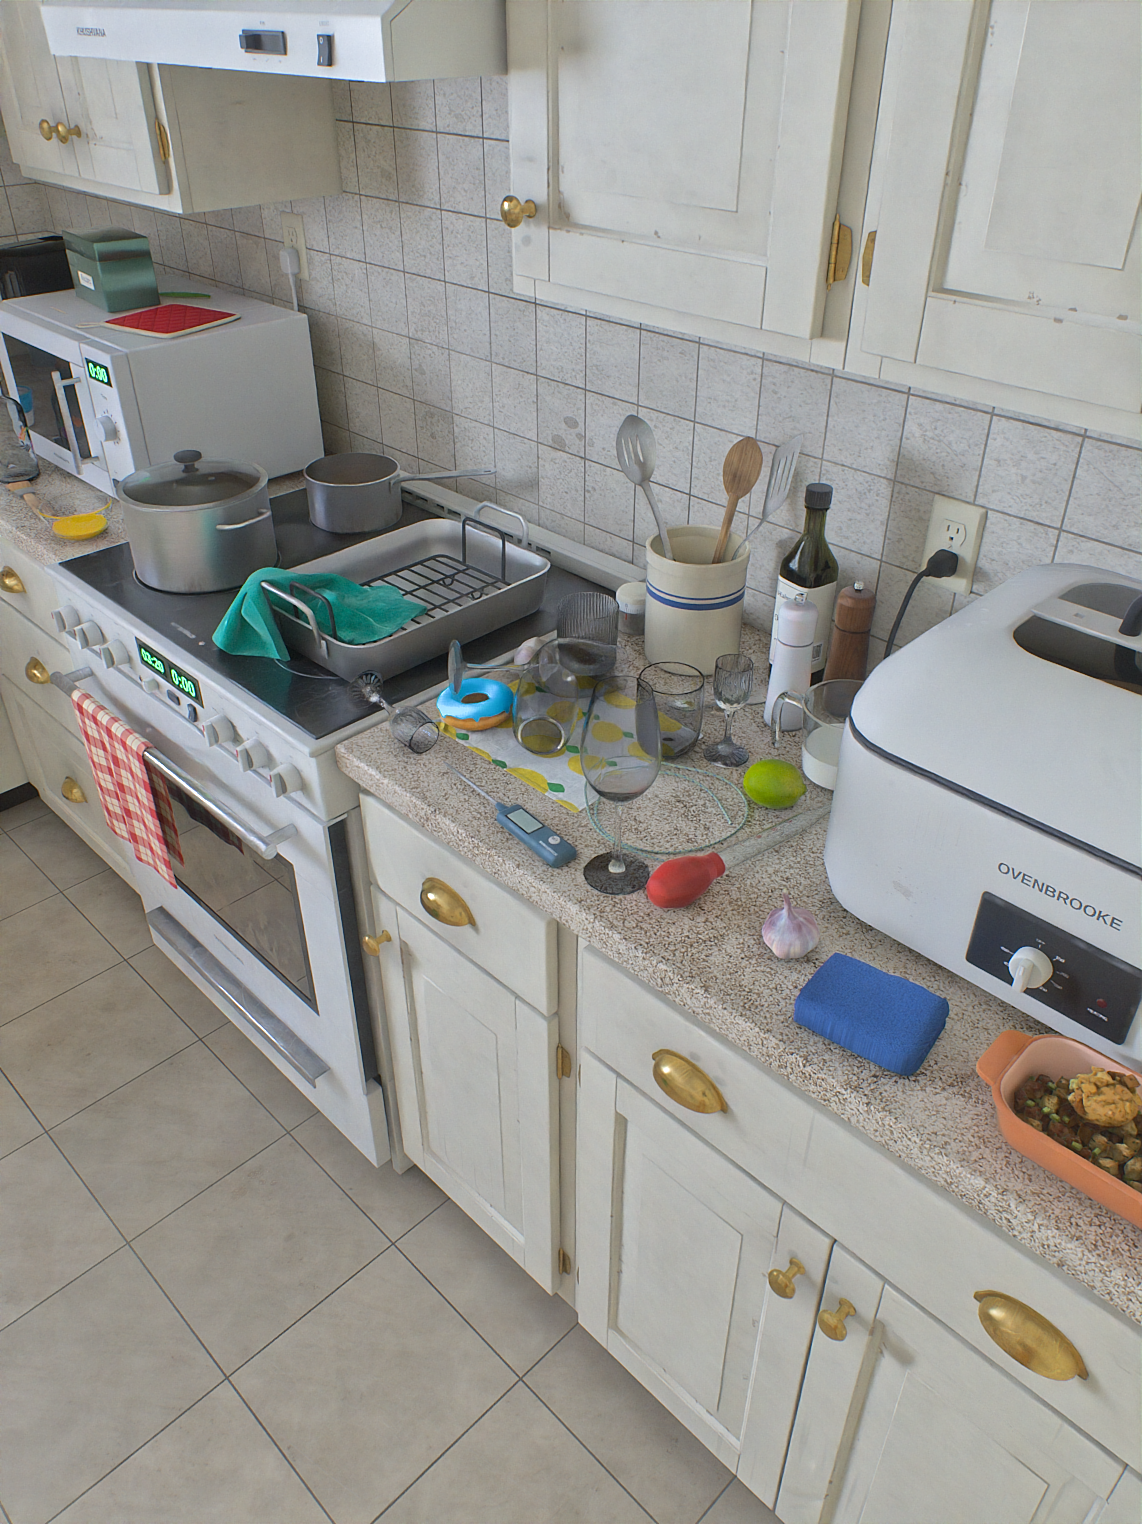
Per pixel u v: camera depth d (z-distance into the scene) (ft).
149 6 4.483
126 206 8.249
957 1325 3.321
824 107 3.150
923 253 3.113
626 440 4.963
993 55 2.816
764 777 4.200
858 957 3.646
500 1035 4.731
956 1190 3.040
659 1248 4.458
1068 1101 3.078
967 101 2.895
